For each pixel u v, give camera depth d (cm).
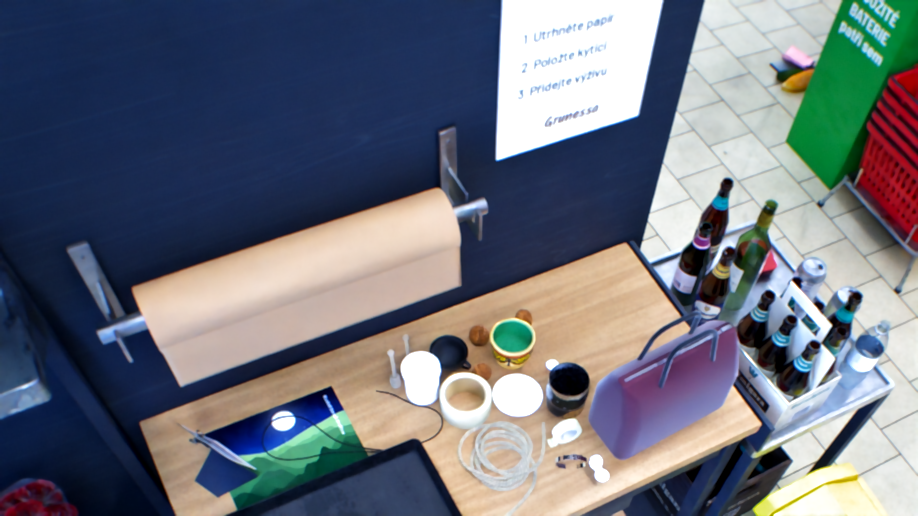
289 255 126.2
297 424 158.6
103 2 94.1
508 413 161.5
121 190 115.2
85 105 102.7
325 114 122.2
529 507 155.1
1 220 109.4
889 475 266.6
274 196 129.8
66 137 104.8
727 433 166.7
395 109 127.8
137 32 98.6
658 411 150.9
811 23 374.5
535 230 169.0
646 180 173.9
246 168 123.0
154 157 113.7
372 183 137.6
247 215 130.2
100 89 102.0
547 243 174.5
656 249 301.8
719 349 152.2
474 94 133.0
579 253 183.2
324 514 150.3
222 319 125.0
